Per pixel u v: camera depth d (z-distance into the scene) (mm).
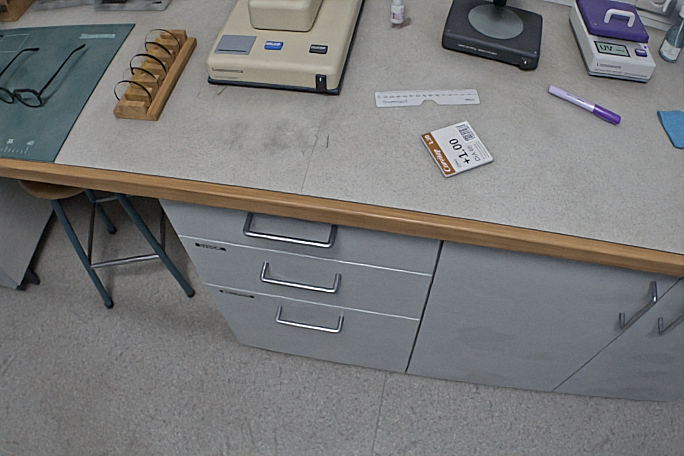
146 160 778
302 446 1421
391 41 890
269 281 954
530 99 819
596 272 789
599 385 1259
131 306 1638
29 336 1587
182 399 1491
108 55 904
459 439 1416
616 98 822
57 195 1097
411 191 736
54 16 994
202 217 874
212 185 751
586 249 687
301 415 1465
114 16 970
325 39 811
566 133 783
